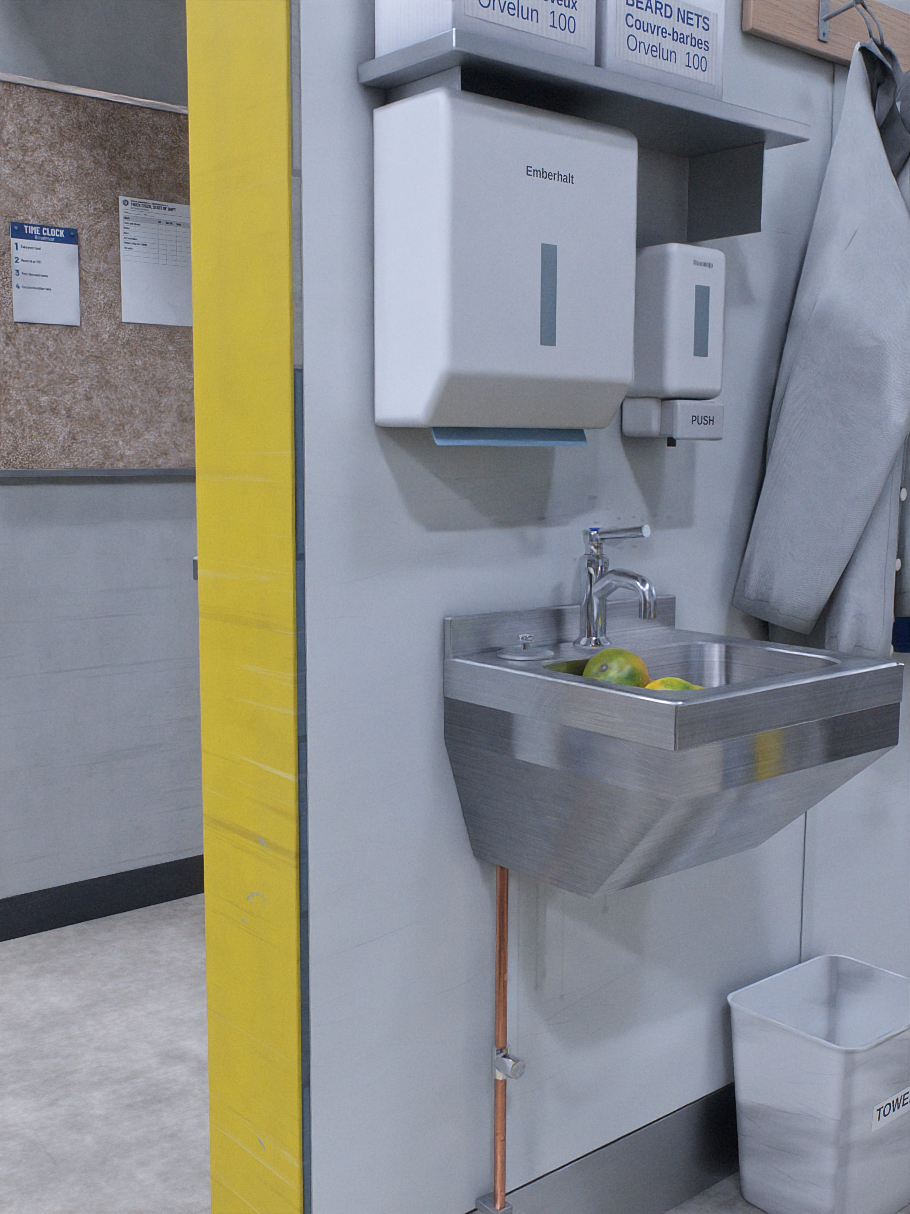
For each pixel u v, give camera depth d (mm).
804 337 1773
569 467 1628
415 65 1300
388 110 1354
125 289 2947
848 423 1752
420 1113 1572
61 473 2890
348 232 1382
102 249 2905
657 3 1436
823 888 2088
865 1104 1786
